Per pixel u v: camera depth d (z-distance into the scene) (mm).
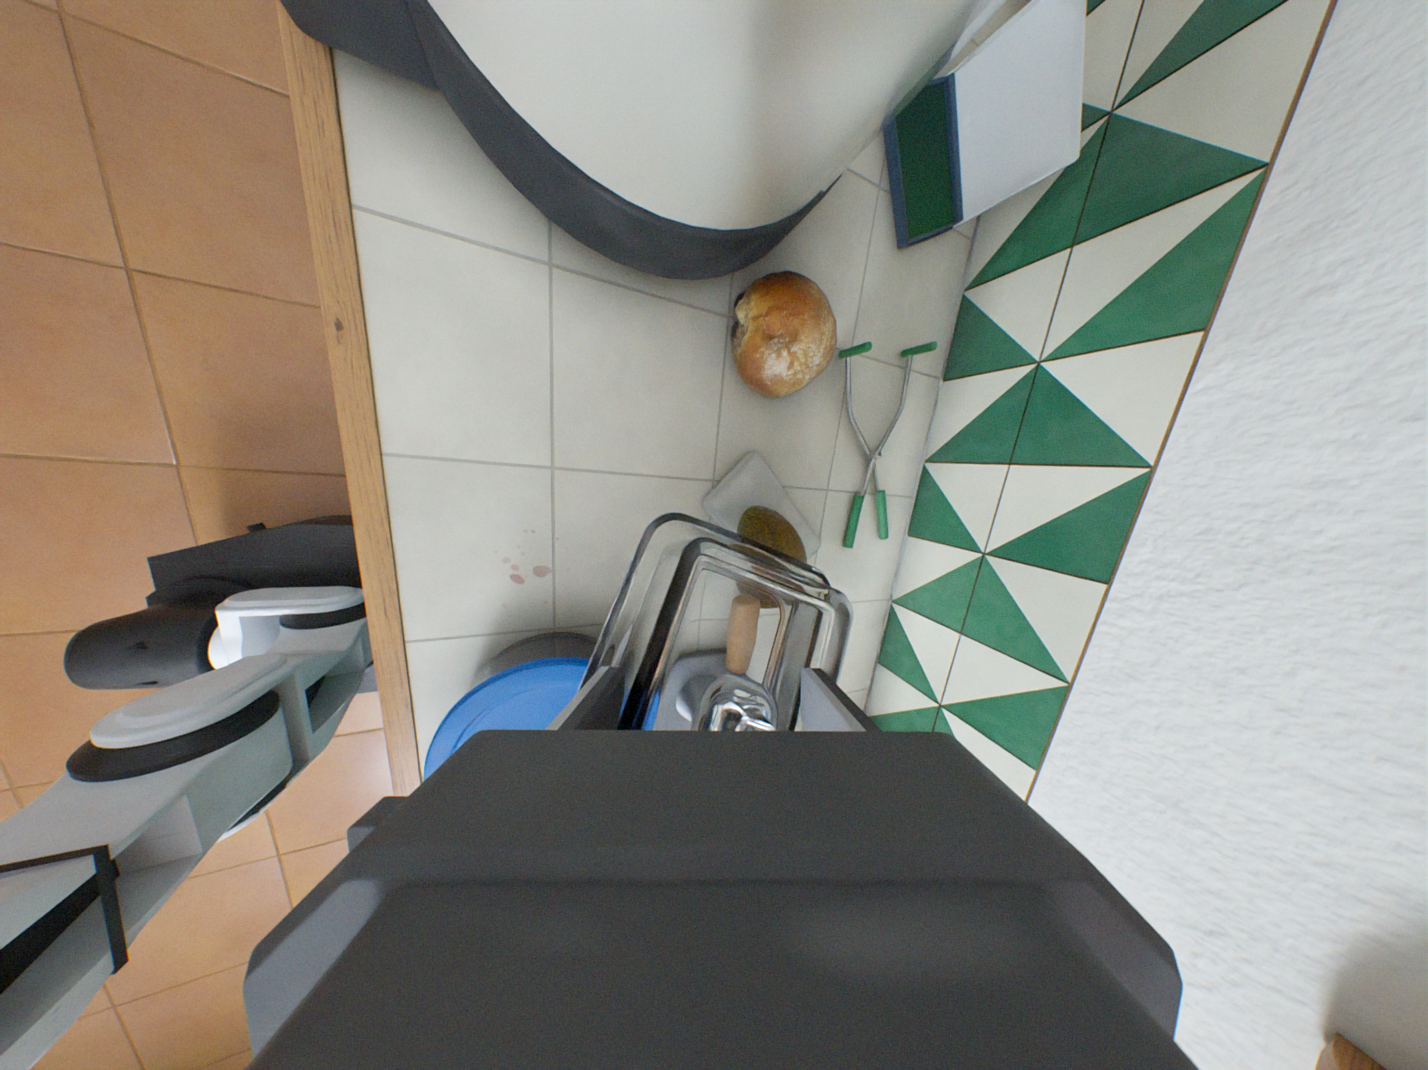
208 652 625
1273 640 225
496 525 276
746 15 107
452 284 231
